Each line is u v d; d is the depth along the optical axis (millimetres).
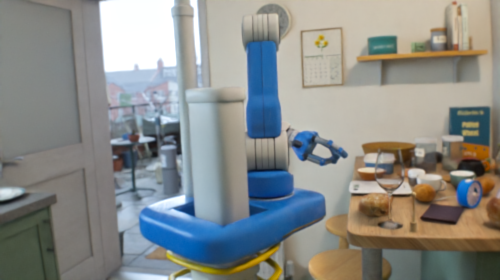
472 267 1125
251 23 1026
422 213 1283
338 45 2284
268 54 1022
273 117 996
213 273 829
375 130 2296
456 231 1111
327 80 2326
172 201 1027
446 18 2116
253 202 981
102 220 2932
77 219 2646
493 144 2096
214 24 2473
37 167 2306
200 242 809
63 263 2502
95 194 2810
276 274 909
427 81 2196
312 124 2385
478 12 2087
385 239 1117
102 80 2982
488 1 2066
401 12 2190
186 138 1042
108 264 3005
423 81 2201
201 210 930
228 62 2477
